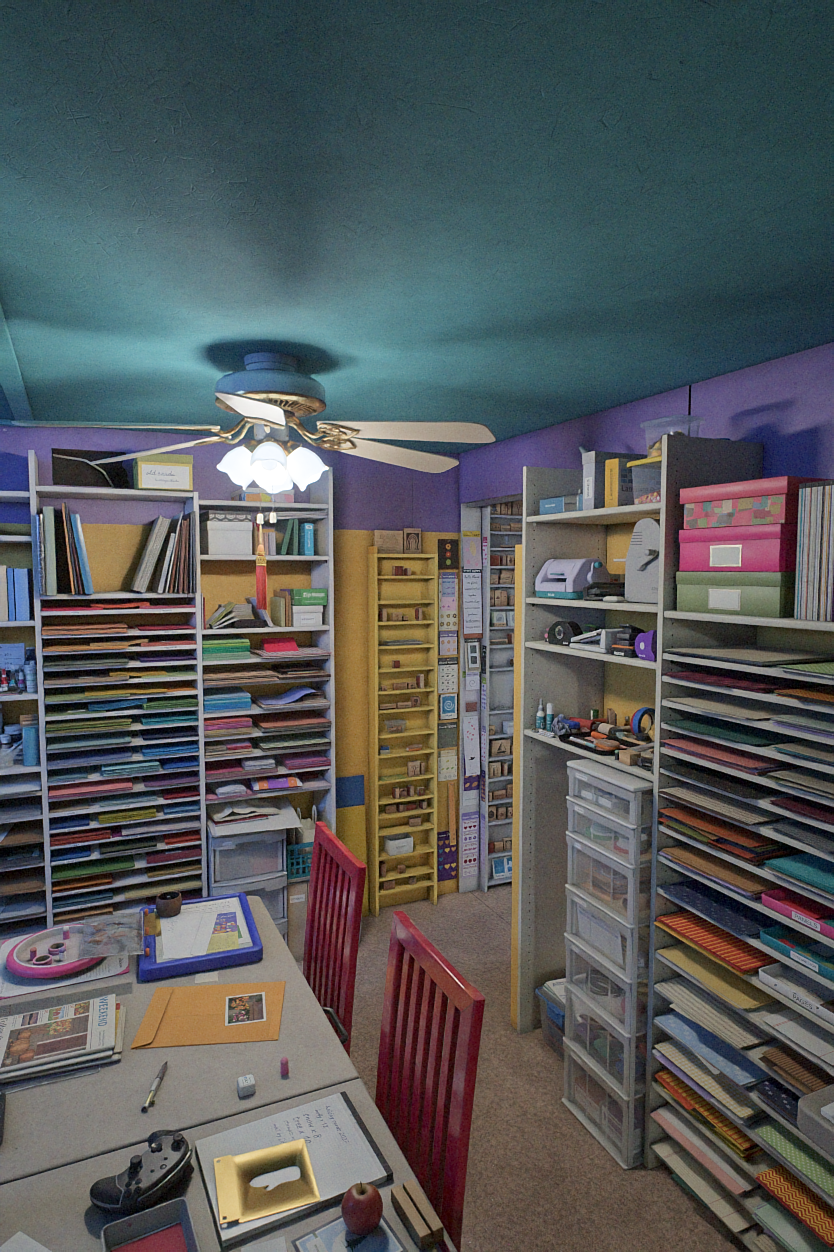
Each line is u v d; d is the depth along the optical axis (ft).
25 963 6.138
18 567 10.068
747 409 7.243
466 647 12.885
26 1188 3.988
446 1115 4.241
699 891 6.777
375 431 6.592
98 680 9.642
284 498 10.551
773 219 4.155
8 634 10.076
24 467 10.012
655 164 3.589
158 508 10.747
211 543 10.192
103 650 9.698
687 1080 6.556
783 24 2.665
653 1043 7.049
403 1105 4.696
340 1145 4.236
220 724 10.361
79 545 9.346
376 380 7.719
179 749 10.160
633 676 8.862
